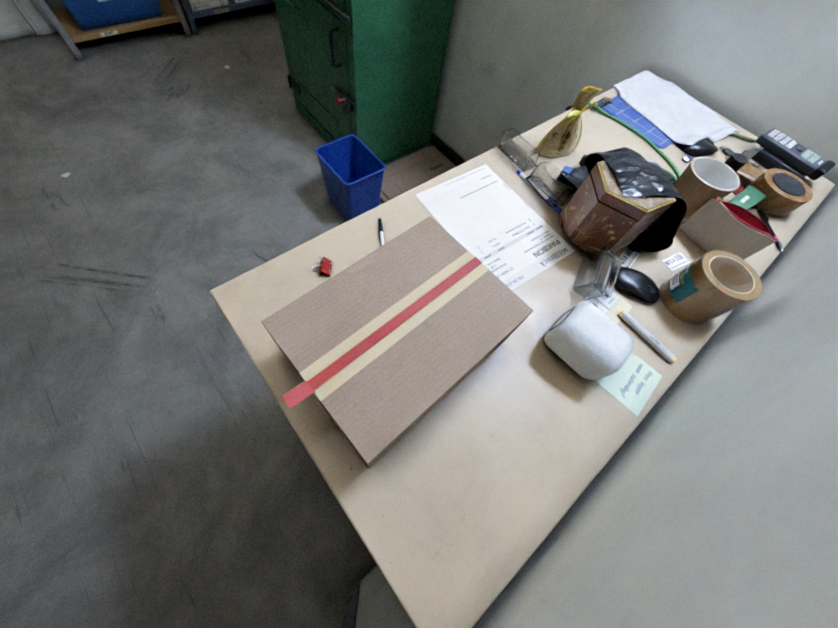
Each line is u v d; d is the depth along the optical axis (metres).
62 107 2.007
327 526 1.182
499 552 0.448
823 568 0.211
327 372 0.407
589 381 0.576
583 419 0.544
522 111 1.588
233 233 1.715
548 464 0.506
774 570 0.231
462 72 1.738
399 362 0.424
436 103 1.960
